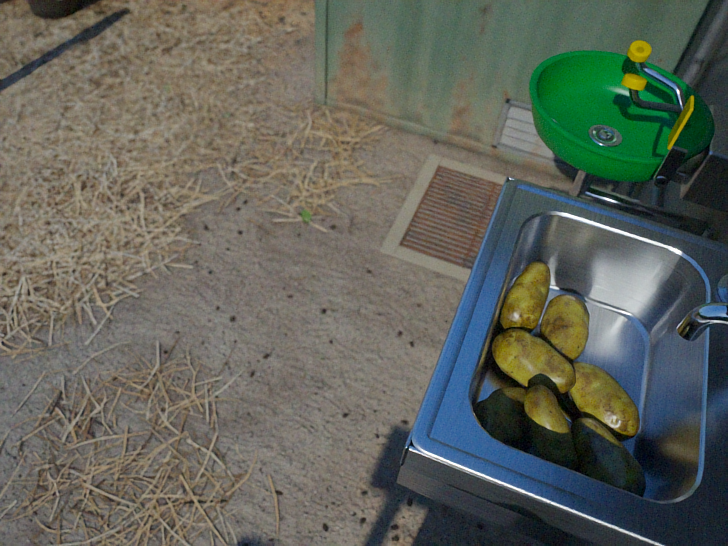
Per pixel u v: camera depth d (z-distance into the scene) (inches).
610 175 35.38
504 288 26.77
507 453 20.85
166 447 59.08
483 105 85.56
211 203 80.59
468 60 80.50
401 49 83.13
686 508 19.93
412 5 77.95
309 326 69.08
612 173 35.12
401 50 83.24
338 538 54.65
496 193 84.88
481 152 90.40
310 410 62.51
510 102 82.33
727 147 34.75
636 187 70.09
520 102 82.03
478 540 55.23
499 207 28.48
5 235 74.75
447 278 74.84
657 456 24.38
